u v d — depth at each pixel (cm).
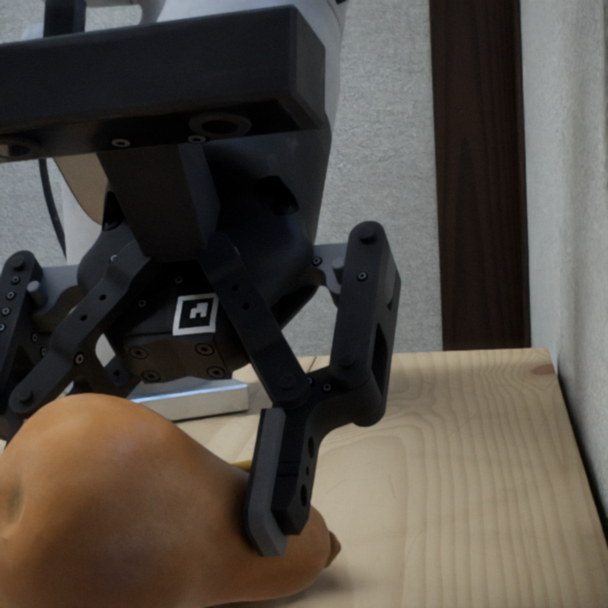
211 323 46.6
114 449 39.5
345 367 43.8
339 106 169.8
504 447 84.8
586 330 83.3
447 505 74.3
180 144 45.2
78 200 57.8
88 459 39.3
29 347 49.7
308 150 50.3
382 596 62.1
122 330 47.5
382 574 64.8
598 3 68.6
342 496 77.0
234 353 47.0
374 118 169.6
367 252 46.4
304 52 41.6
